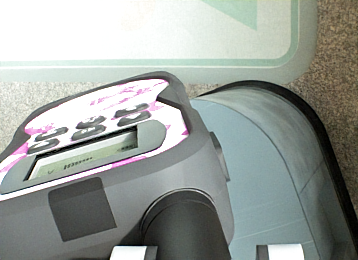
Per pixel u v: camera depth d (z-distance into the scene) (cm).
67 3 101.8
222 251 8.0
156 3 94.8
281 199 60.5
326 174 79.5
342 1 83.3
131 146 12.0
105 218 9.6
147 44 96.5
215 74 92.5
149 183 9.6
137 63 97.7
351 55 84.0
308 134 78.3
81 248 9.7
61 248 9.7
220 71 91.9
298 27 85.9
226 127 61.9
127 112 13.8
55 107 17.7
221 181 10.6
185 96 15.8
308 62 86.5
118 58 99.1
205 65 92.8
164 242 8.1
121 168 9.7
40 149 12.8
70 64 103.2
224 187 10.7
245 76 90.6
